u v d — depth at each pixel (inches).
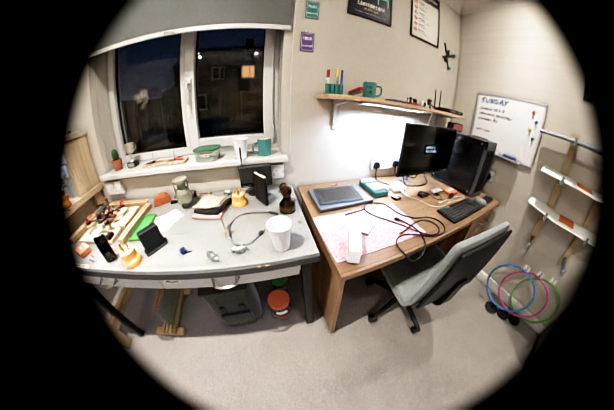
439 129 39.65
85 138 17.17
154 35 18.05
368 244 26.82
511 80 32.70
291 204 31.63
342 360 27.96
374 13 32.63
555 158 24.94
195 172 33.29
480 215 34.89
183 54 27.18
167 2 16.23
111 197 24.89
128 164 26.28
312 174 44.66
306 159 42.46
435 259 36.40
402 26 36.37
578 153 18.80
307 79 34.99
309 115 38.47
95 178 20.74
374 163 49.06
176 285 17.96
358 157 47.73
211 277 18.38
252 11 24.29
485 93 41.37
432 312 38.18
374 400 18.99
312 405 18.05
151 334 21.34
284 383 21.87
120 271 12.73
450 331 31.75
